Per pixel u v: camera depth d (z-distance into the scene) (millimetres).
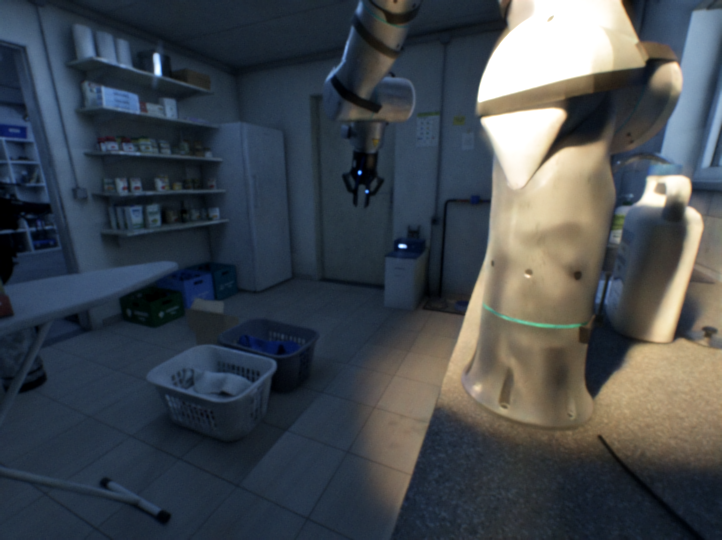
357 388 1952
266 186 3468
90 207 2608
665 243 538
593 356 533
